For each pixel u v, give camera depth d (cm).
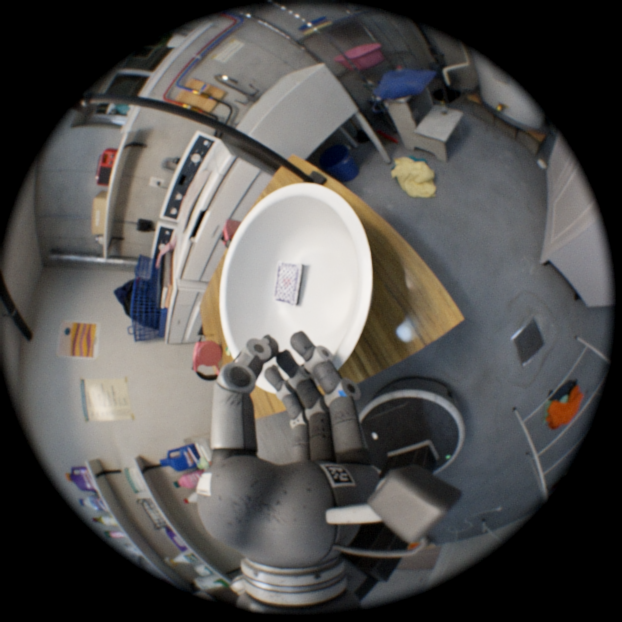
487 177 48.2
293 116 48.6
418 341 23.0
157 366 102.2
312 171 35.8
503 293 53.1
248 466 5.8
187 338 119.0
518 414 33.1
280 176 45.7
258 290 40.4
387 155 84.4
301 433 14.3
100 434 38.2
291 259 39.2
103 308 84.0
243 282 38.0
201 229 65.9
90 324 69.0
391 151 89.1
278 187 45.8
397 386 75.3
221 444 7.5
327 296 33.4
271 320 40.2
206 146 67.2
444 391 60.9
